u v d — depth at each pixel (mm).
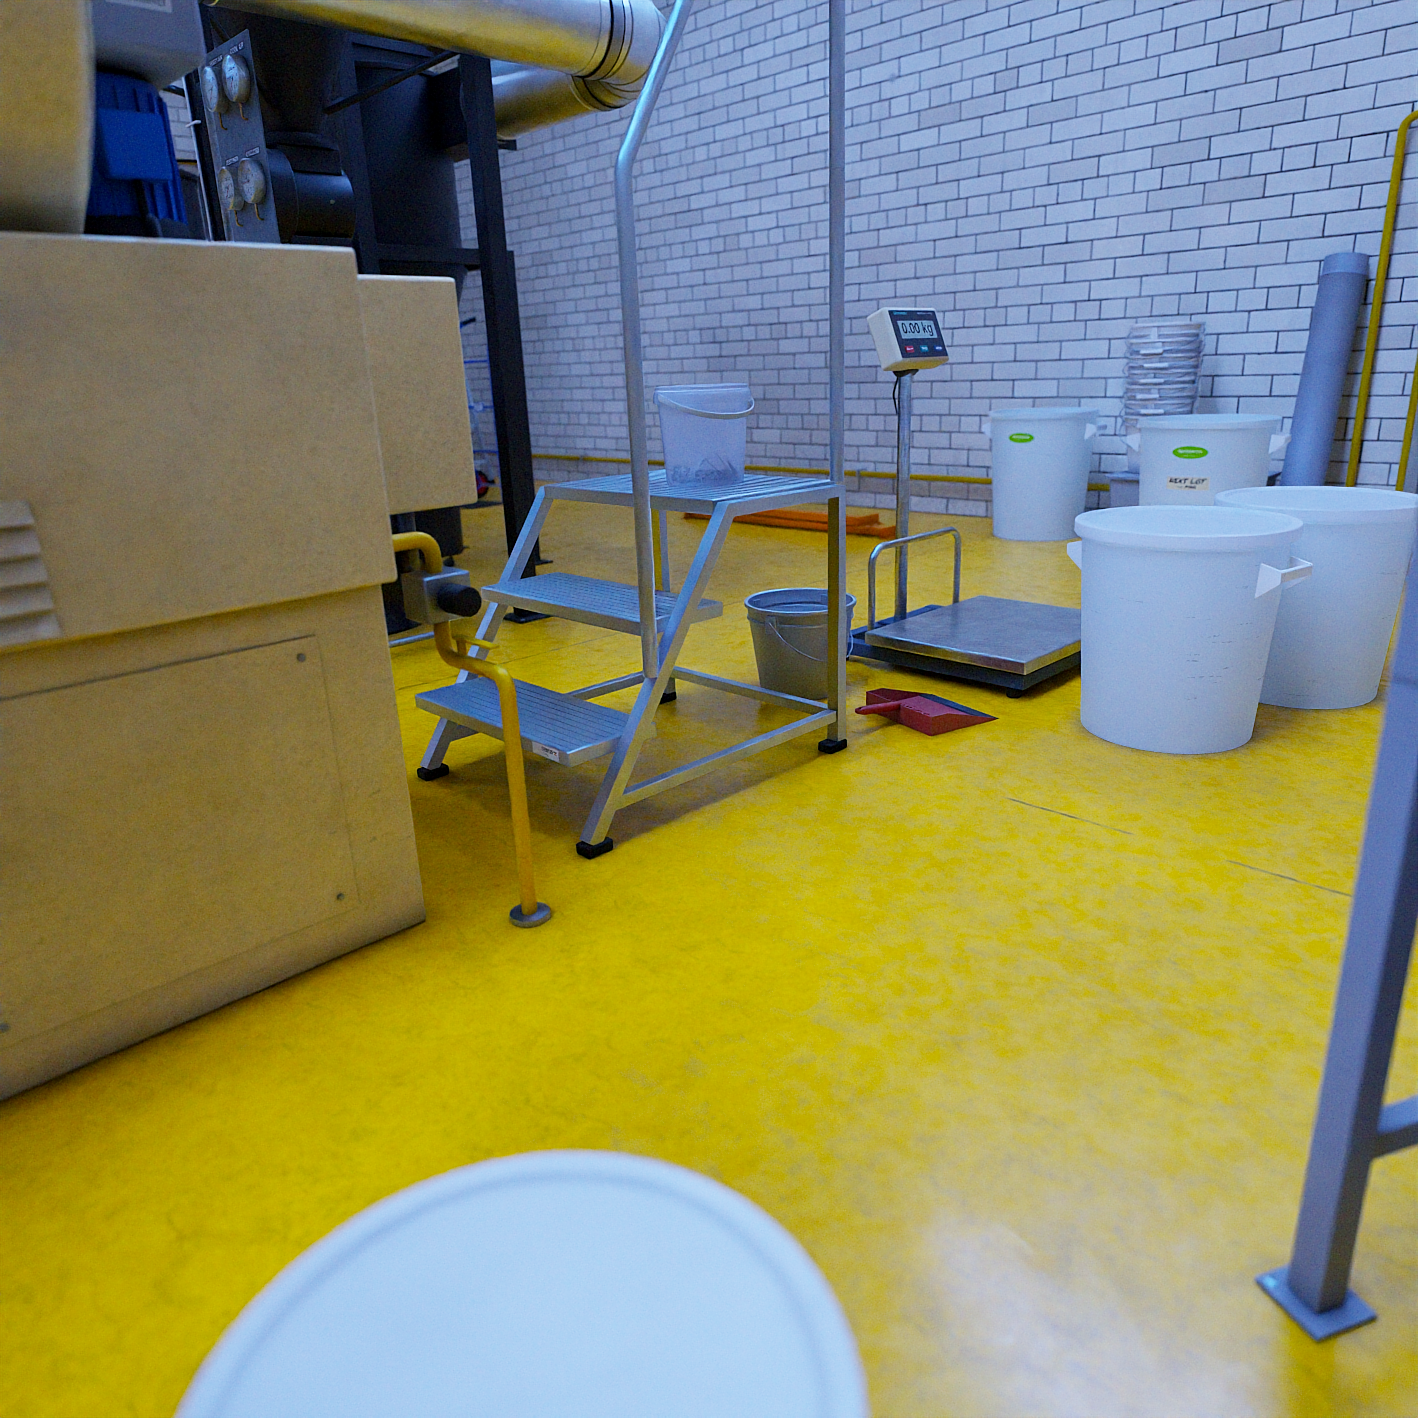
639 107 1662
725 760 2103
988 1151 1160
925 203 5406
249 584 1340
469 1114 1251
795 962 1539
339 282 1345
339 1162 1183
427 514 4577
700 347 6782
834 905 1695
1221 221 4450
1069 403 5116
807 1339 556
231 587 1325
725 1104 1250
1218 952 1521
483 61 3205
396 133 4026
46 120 1112
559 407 7978
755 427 6610
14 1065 1306
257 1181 1160
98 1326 989
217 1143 1220
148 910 1381
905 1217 1076
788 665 2676
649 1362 548
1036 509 4788
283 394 1323
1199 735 2238
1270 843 1844
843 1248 1042
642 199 6832
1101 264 4848
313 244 3302
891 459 5937
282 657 1441
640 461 1796
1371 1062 862
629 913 1696
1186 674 2193
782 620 2627
